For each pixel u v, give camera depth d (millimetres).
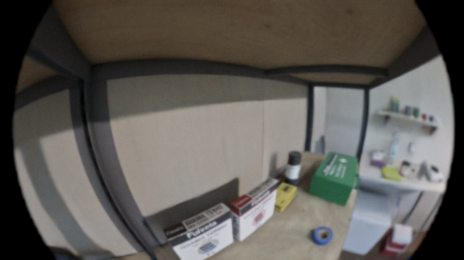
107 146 184
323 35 132
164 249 250
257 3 88
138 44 139
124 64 183
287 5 85
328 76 478
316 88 931
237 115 403
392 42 66
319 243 234
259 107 467
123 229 196
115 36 95
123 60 179
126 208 209
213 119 350
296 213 381
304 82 713
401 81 532
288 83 592
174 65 252
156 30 117
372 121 879
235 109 395
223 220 260
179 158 300
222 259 242
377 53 120
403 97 549
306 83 738
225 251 268
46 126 79
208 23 125
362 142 573
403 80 508
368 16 54
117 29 83
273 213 400
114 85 184
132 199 221
